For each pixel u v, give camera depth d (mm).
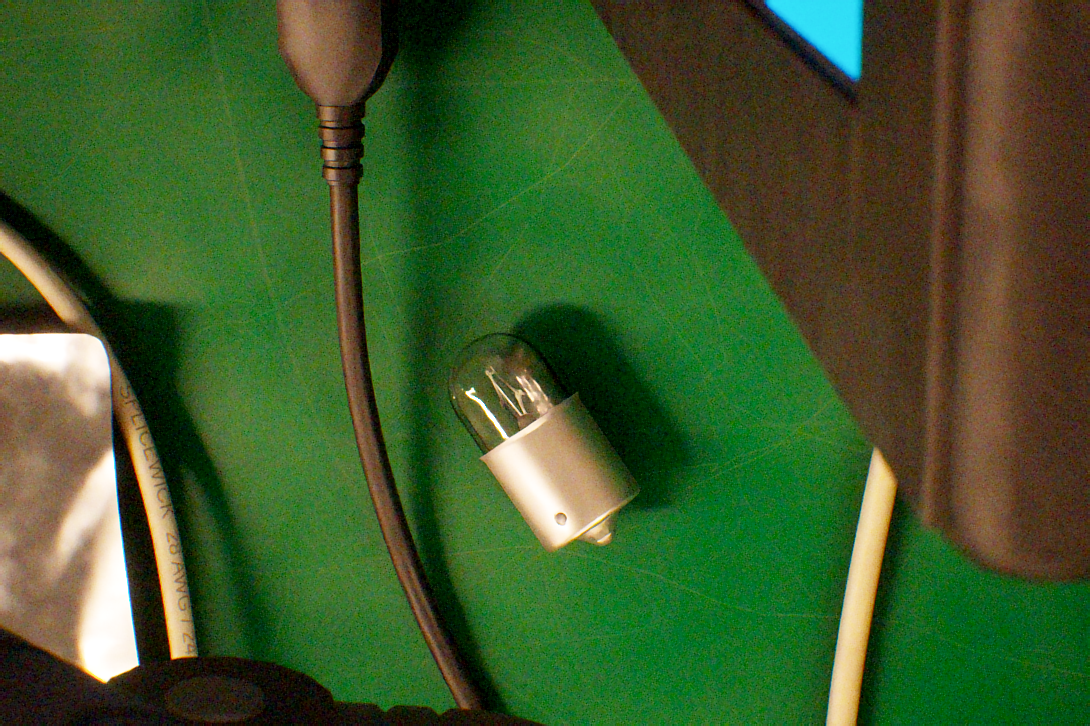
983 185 73
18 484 354
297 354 350
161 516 355
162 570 356
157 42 346
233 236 349
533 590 346
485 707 351
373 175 338
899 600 325
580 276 331
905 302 79
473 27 327
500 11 325
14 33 354
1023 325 74
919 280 77
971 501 76
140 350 360
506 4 324
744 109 114
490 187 332
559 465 322
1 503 355
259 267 349
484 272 336
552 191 329
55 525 354
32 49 354
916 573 324
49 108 355
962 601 322
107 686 140
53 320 364
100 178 355
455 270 337
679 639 339
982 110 73
